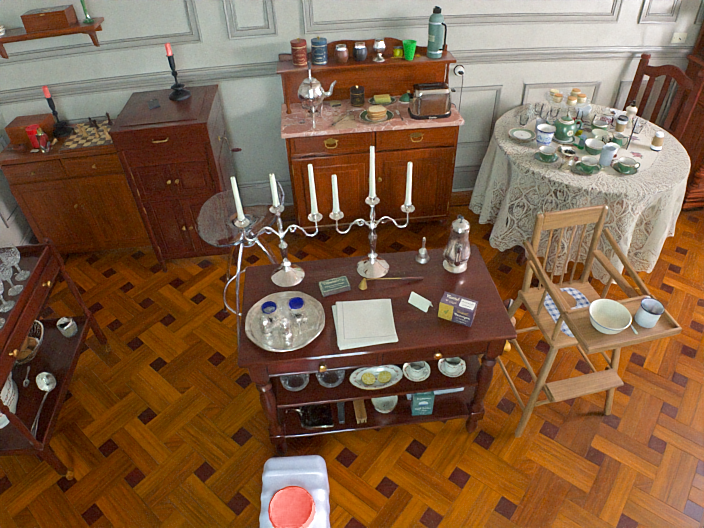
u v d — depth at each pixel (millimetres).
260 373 1739
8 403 1968
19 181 2841
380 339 1715
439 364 2023
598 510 1958
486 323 1769
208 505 2029
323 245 3328
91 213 3049
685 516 1909
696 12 3033
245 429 2304
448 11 2908
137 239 3225
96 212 3049
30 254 2140
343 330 1751
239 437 2272
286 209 3659
